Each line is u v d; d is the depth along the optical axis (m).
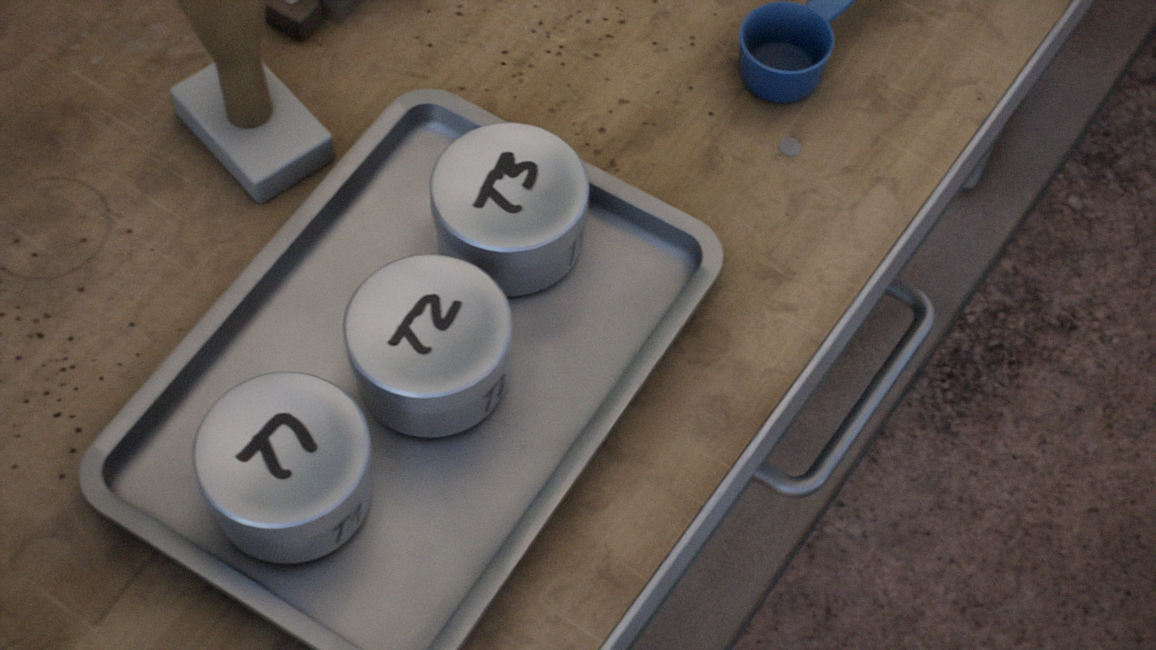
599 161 0.670
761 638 1.411
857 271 0.645
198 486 0.590
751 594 1.207
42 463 0.596
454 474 0.595
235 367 0.616
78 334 0.624
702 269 0.624
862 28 0.709
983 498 1.483
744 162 0.671
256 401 0.568
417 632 0.564
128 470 0.592
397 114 0.660
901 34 0.707
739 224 0.655
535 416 0.607
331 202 0.640
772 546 1.226
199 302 0.632
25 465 0.595
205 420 0.563
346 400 0.568
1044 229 1.635
